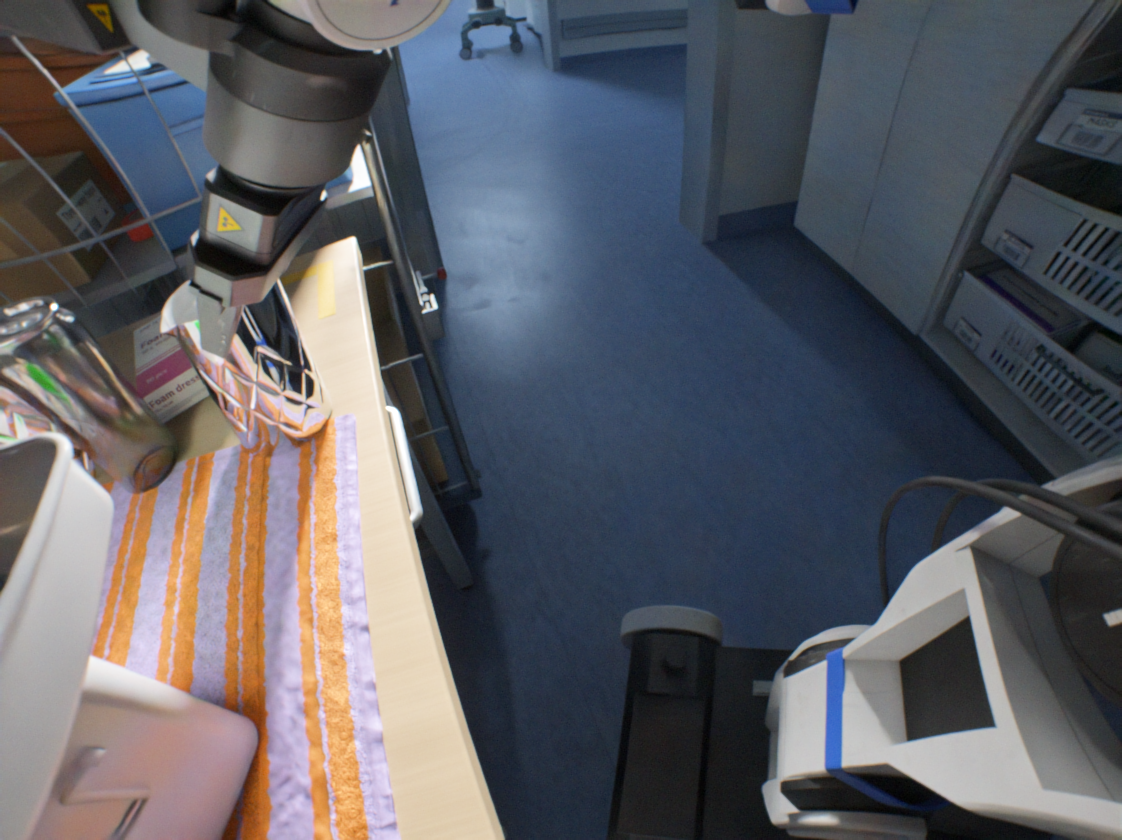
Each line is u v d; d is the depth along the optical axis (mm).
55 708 126
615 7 3423
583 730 1034
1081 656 224
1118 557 196
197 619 333
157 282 1339
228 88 204
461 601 1232
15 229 556
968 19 1012
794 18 1460
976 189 1135
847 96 1410
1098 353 1181
